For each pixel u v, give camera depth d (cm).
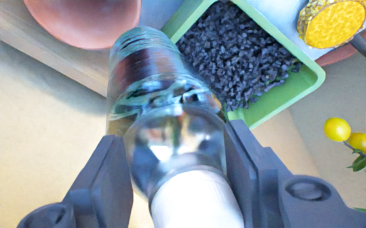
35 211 7.2
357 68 120.2
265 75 41.9
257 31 35.7
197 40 38.6
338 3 35.9
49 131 35.6
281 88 42.4
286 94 41.4
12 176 29.7
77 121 39.5
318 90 128.3
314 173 106.7
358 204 97.8
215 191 9.2
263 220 7.4
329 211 5.9
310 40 39.6
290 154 99.6
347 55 106.6
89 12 34.0
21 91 36.0
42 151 33.5
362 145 76.2
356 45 83.4
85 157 37.2
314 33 38.8
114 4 34.5
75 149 36.8
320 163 112.7
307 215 5.8
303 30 38.9
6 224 27.1
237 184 9.4
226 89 41.8
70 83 42.7
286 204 6.2
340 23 37.9
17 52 39.0
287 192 6.9
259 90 45.6
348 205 99.7
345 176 104.4
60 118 37.8
